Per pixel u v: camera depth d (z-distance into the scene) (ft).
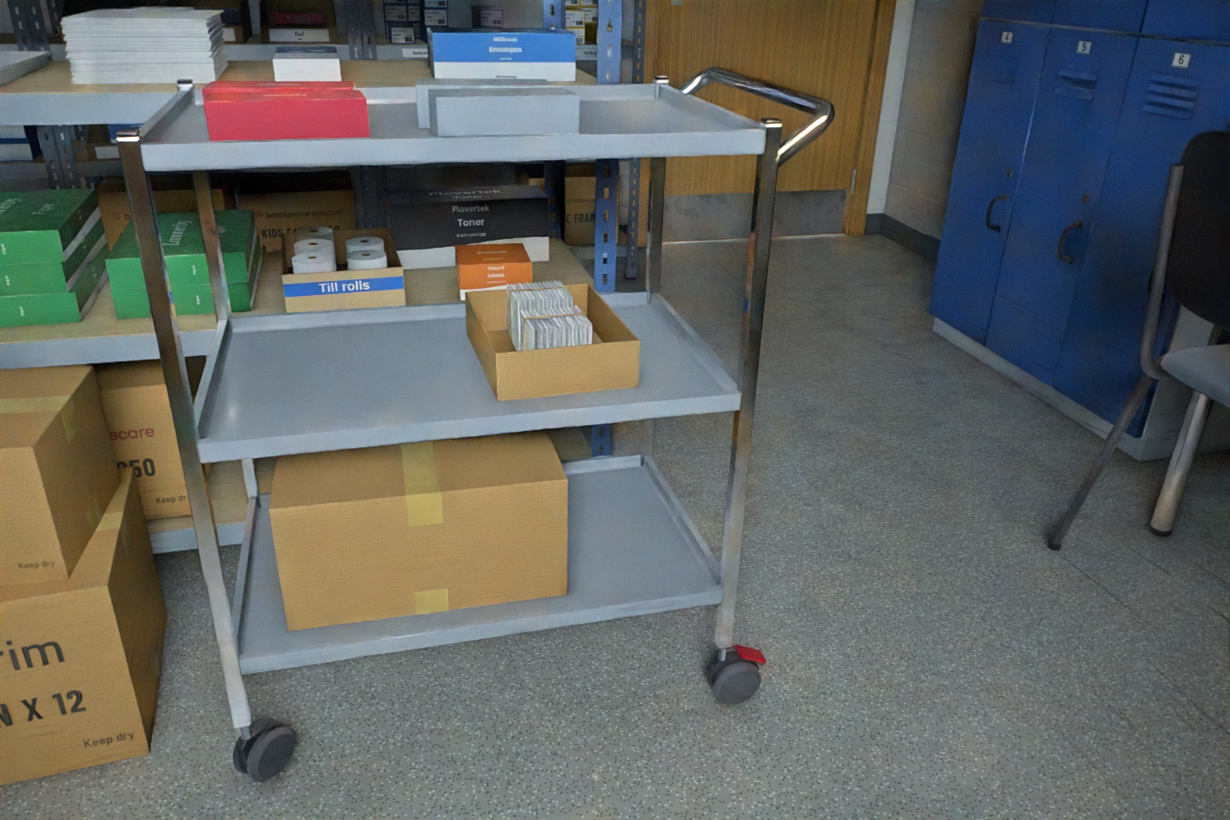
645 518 5.302
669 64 11.751
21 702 4.197
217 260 4.672
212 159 3.195
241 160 3.220
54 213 5.167
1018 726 4.826
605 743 4.657
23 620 4.041
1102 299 7.537
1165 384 7.172
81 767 4.435
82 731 4.357
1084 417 7.985
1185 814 4.347
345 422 3.959
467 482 4.315
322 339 4.793
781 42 11.997
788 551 6.206
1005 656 5.313
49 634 4.105
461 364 4.544
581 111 4.478
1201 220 4.957
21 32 8.721
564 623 4.440
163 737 4.627
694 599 4.584
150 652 4.845
